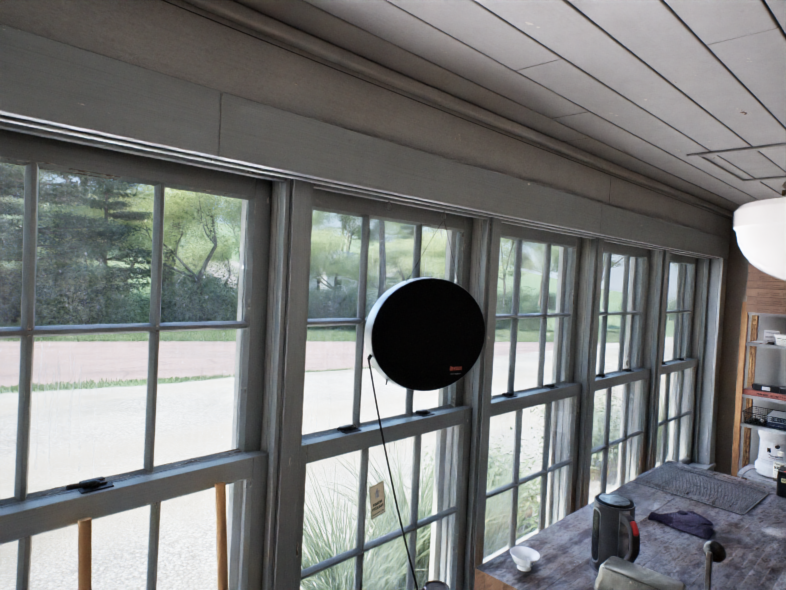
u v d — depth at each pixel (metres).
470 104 1.728
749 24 1.164
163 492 1.225
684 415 3.730
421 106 1.615
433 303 1.770
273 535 1.406
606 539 1.939
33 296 1.072
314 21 1.232
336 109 1.395
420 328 1.732
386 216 1.721
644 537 2.252
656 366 3.235
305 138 1.308
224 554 1.275
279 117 1.254
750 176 2.659
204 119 1.131
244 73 1.211
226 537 1.285
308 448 1.501
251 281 1.399
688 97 1.616
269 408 1.425
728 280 3.920
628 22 1.171
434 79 1.548
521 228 2.270
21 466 1.077
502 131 1.910
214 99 1.143
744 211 1.402
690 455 3.853
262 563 1.419
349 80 1.419
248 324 1.403
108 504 1.146
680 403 3.675
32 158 1.057
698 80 1.477
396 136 1.550
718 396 3.954
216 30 1.161
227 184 1.337
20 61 0.910
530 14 1.152
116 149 1.094
